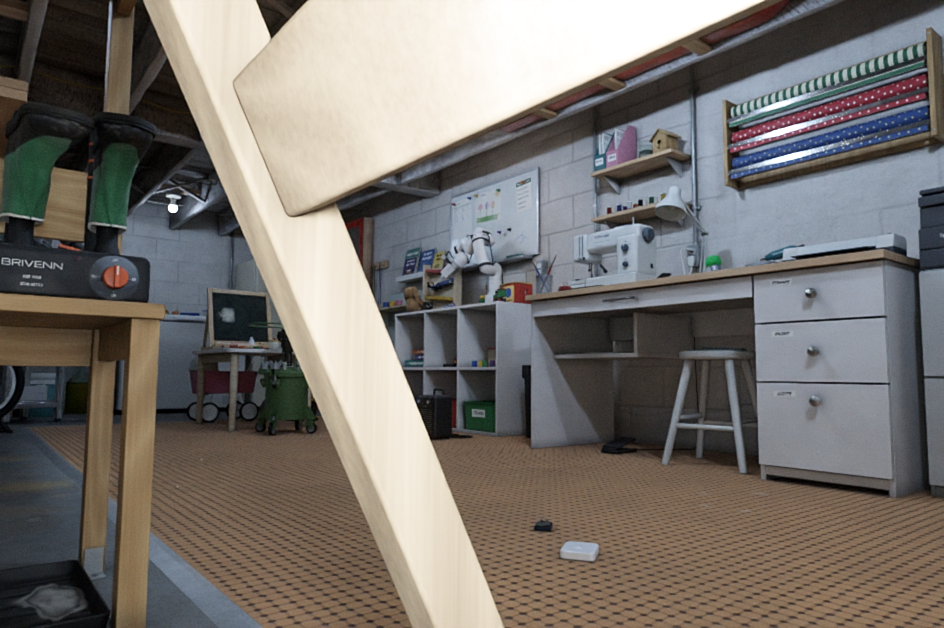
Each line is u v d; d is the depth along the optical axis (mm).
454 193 4776
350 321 195
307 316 187
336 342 191
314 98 149
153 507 1694
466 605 215
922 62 2353
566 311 2953
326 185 160
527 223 4108
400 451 203
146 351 933
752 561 1240
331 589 1064
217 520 1551
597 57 93
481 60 109
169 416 5176
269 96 163
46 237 1161
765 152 2820
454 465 2501
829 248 2183
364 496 207
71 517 1598
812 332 2092
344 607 983
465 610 214
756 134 2862
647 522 1561
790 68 2844
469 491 1954
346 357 193
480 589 219
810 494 1943
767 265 2200
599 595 1044
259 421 3816
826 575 1157
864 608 994
